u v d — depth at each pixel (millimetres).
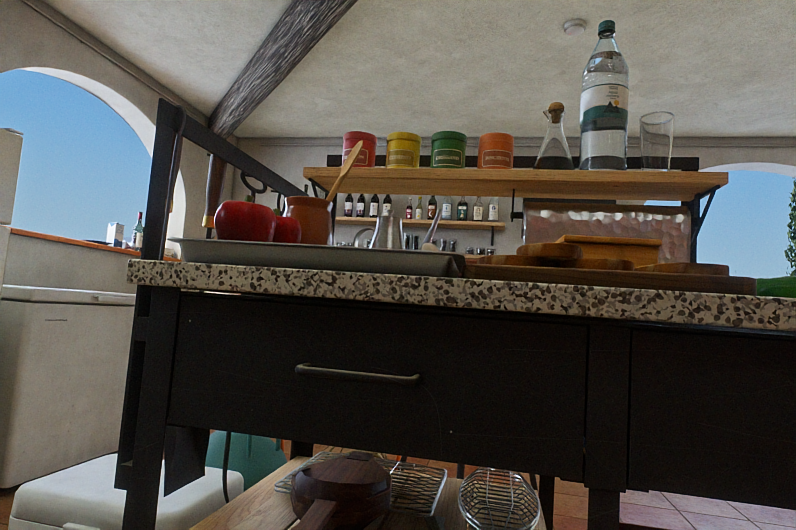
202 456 894
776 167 4009
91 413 2503
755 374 498
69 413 2373
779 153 3943
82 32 3109
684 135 4066
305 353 598
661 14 2541
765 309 479
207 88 3854
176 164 756
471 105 3801
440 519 774
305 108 4101
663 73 3118
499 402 546
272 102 4029
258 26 2933
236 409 609
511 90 3503
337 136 4713
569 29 2664
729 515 2534
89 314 2460
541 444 533
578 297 515
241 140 4953
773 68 2966
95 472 1090
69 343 2353
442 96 3683
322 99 3897
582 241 779
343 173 985
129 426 650
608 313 507
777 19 2511
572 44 2873
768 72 3014
